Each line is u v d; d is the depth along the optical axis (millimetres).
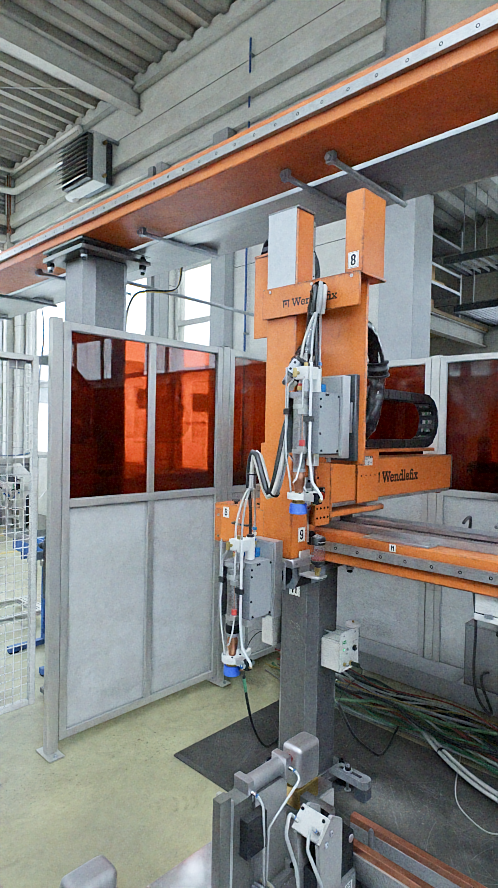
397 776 2657
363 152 2090
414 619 3936
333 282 1841
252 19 5466
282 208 2596
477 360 3620
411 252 4272
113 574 3050
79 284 3218
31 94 7150
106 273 3248
